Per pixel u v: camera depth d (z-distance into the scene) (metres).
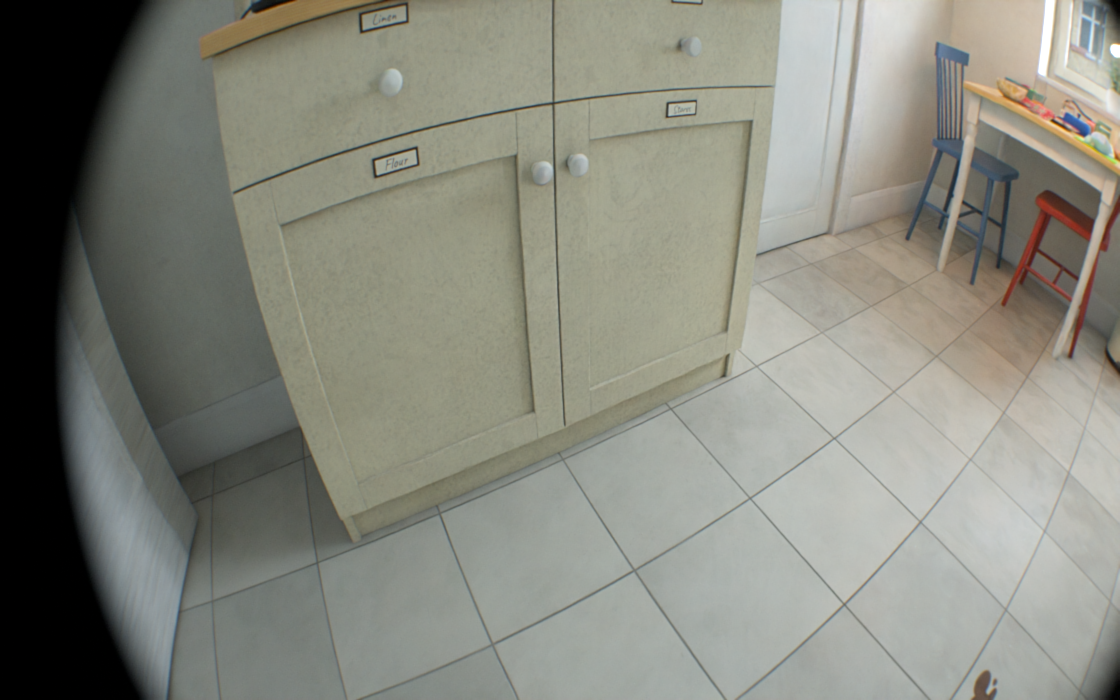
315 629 0.775
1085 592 0.778
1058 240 1.817
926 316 1.658
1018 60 1.719
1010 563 0.890
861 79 1.753
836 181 1.985
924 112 2.159
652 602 0.897
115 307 0.728
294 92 0.527
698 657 0.813
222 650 0.680
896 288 1.793
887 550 0.962
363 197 0.662
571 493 1.083
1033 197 1.892
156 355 0.848
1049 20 1.535
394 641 0.792
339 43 0.533
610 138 0.849
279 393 1.097
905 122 2.095
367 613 0.824
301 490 1.018
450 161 0.708
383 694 0.711
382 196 0.679
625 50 0.774
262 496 0.985
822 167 1.897
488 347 0.907
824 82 1.686
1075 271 1.761
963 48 1.979
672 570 0.949
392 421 0.857
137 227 0.711
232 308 0.950
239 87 0.473
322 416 0.761
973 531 0.973
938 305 1.722
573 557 0.965
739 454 1.176
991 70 1.881
